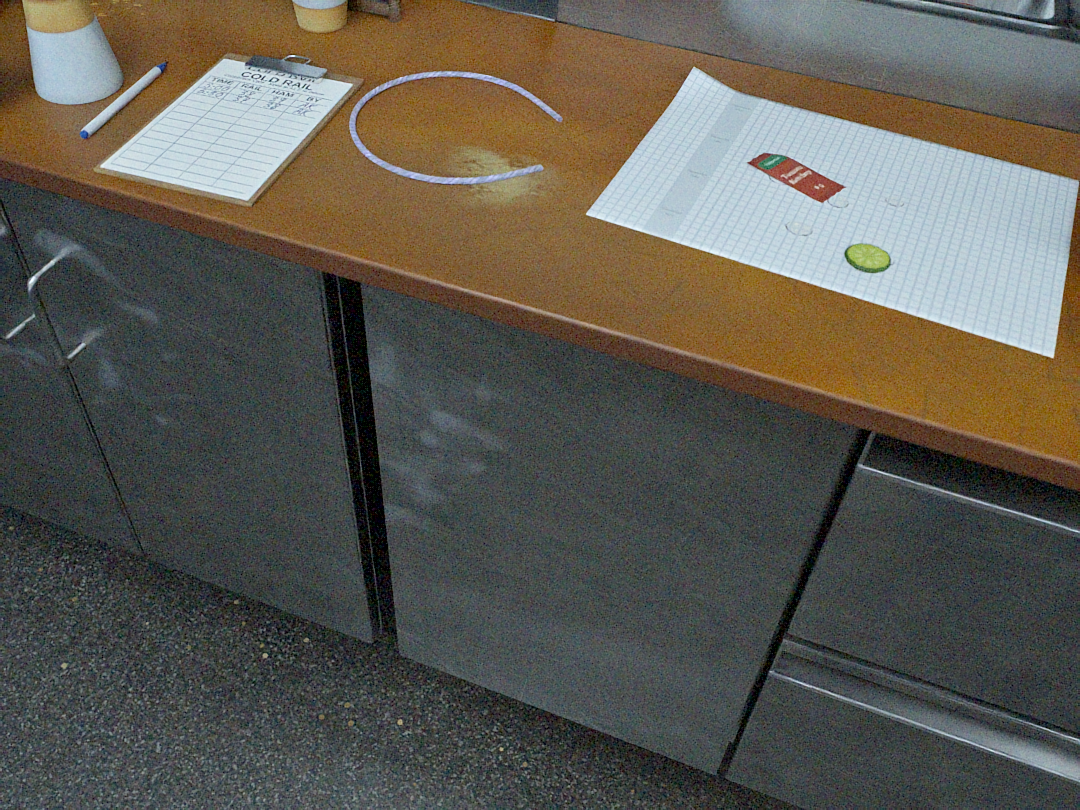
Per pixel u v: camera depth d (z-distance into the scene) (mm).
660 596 989
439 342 858
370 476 1105
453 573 1104
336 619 1285
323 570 1208
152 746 1405
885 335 748
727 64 1042
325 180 859
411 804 1364
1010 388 713
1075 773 942
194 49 1014
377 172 871
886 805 1096
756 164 901
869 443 757
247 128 903
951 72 980
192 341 991
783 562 886
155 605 1565
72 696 1452
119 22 1048
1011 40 940
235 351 977
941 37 961
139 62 990
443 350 863
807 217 851
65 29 890
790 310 764
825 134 950
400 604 1196
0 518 1668
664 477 868
